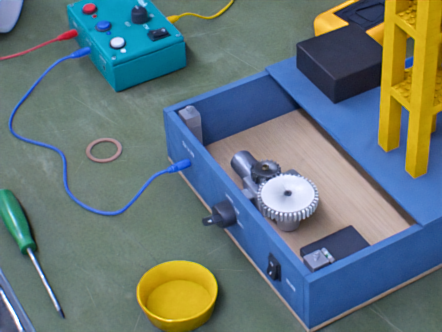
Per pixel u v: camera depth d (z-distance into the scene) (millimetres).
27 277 1100
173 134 1192
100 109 1316
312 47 1218
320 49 1215
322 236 1139
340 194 1189
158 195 1199
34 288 1088
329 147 1250
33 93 1341
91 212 1177
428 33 992
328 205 1176
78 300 1077
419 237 1058
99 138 1274
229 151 1244
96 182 1215
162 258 1125
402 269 1073
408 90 1075
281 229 1147
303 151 1244
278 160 1232
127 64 1323
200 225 1163
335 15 1410
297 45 1223
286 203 1115
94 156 1249
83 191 1203
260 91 1252
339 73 1181
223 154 1240
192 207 1185
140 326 1052
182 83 1357
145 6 1402
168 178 1221
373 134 1156
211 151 1244
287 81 1227
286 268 1034
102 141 1269
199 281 1091
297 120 1287
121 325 1053
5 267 1110
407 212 1167
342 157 1237
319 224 1153
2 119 1300
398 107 1104
